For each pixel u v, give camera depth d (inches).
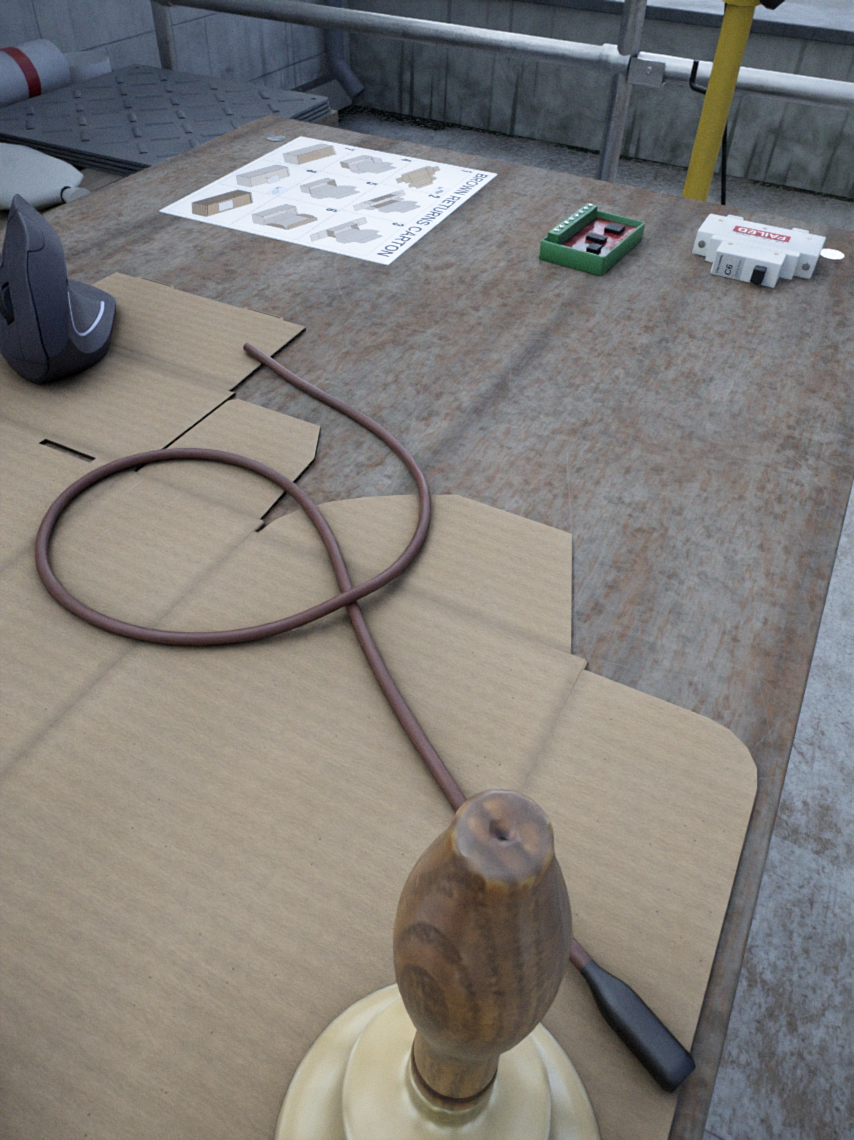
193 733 11.81
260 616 13.46
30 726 11.82
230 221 25.17
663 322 21.35
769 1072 37.27
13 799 10.99
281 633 13.21
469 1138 6.43
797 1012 39.12
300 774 11.38
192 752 11.58
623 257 24.15
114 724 11.88
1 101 76.09
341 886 10.26
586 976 9.32
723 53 40.74
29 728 11.79
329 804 11.06
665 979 9.58
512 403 18.41
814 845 45.29
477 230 25.27
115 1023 9.08
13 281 17.34
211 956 9.62
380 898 10.17
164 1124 8.42
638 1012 8.96
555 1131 7.55
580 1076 8.84
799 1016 39.00
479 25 124.89
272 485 15.90
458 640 13.21
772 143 116.72
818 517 15.86
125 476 15.99
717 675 13.00
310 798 11.12
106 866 10.36
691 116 119.30
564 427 17.80
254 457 16.52
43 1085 8.64
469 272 23.14
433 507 15.56
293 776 11.35
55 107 75.85
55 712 12.01
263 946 9.71
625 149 126.03
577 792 11.30
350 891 10.22
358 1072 6.91
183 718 11.99
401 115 137.85
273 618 13.44
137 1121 8.43
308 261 23.36
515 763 11.61
